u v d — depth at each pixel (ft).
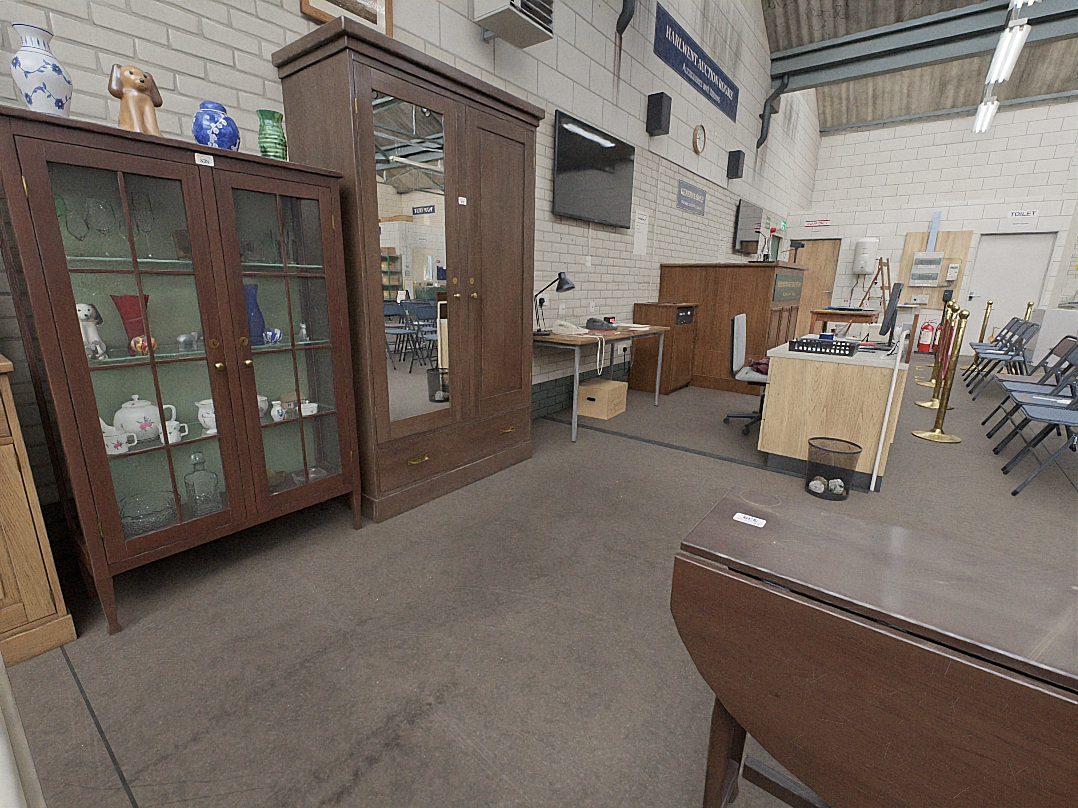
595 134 12.991
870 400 8.887
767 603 2.333
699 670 2.628
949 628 1.992
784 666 2.338
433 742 4.012
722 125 20.525
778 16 22.061
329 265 6.304
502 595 5.896
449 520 7.695
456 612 5.579
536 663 4.861
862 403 8.972
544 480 9.307
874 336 11.700
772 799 3.622
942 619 2.046
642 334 13.135
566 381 14.337
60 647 4.940
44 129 4.141
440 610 5.607
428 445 8.119
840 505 8.504
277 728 4.108
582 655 4.977
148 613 5.459
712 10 17.949
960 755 1.961
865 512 8.260
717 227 22.072
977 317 27.288
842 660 2.171
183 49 6.136
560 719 4.246
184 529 5.484
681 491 8.942
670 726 4.201
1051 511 8.440
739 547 2.573
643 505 8.350
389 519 7.688
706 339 17.506
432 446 8.194
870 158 34.131
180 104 6.206
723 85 19.875
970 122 30.780
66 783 3.632
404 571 6.337
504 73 10.437
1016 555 7.019
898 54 21.586
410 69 6.673
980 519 8.093
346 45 5.944
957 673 1.918
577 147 12.464
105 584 4.998
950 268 27.225
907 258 28.444
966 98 29.805
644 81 14.999
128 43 5.731
